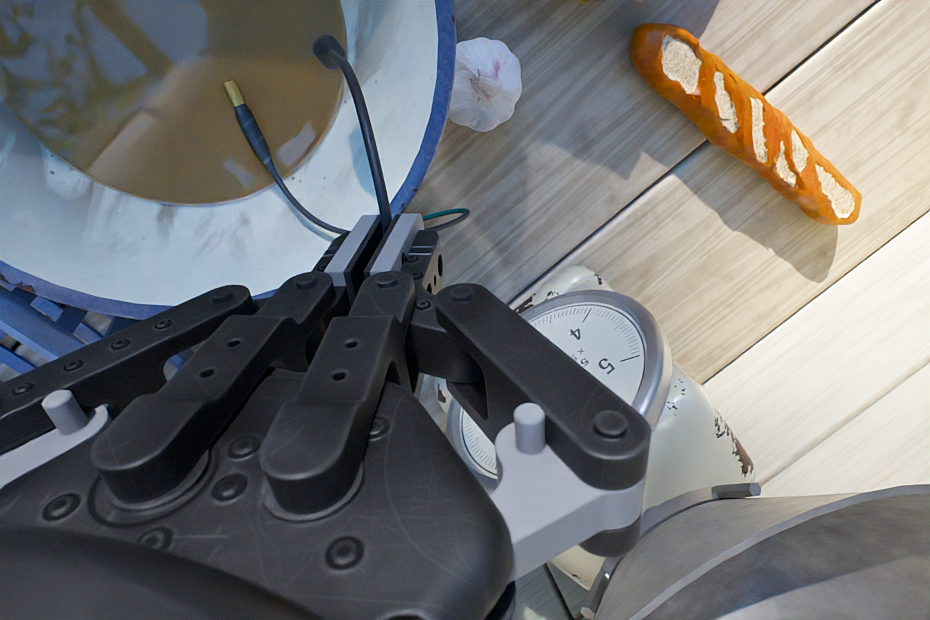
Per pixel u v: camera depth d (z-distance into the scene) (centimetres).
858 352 47.5
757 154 41.4
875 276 51.0
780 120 40.4
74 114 29.2
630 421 9.1
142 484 8.5
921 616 28.9
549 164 40.3
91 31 27.8
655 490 33.3
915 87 45.1
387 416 9.8
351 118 31.9
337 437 8.3
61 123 29.2
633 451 8.6
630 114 40.2
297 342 12.2
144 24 28.2
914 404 42.6
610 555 9.8
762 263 49.2
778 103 42.7
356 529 8.0
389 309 12.4
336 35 30.5
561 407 9.5
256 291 30.7
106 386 11.8
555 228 42.7
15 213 27.9
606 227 44.0
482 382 13.2
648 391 30.6
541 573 52.2
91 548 5.1
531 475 9.3
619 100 39.5
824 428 45.3
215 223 32.5
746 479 35.2
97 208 30.5
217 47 29.4
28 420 11.0
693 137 42.2
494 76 32.5
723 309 50.5
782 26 40.1
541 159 40.0
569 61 37.5
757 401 50.1
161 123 30.3
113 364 11.7
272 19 29.5
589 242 44.2
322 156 32.7
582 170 41.1
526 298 44.8
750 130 40.0
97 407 11.8
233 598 5.2
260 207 32.9
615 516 9.2
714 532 22.4
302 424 8.6
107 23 27.9
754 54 40.5
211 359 10.6
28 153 28.9
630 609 20.9
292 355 12.0
